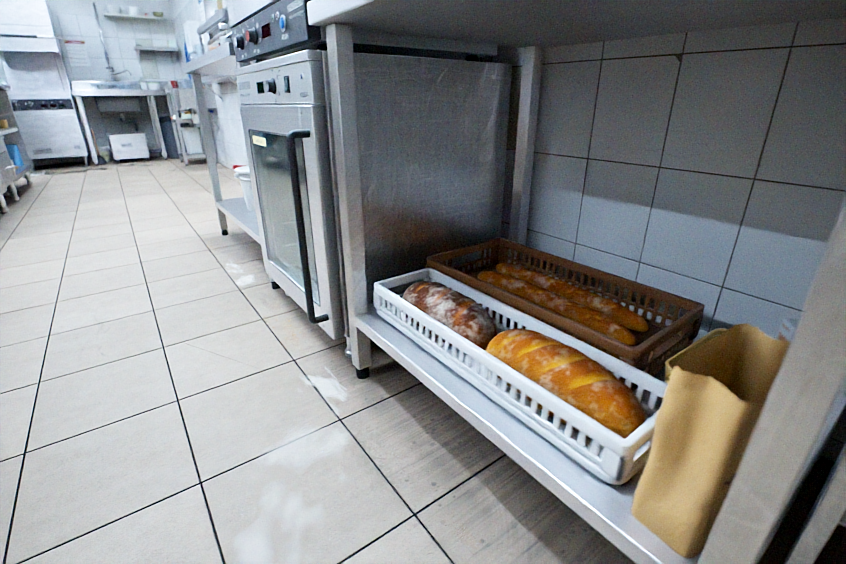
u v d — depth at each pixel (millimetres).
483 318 851
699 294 994
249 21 1118
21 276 1797
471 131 1181
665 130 971
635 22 776
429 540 705
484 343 838
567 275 1126
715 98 875
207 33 4143
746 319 924
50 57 4950
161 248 2141
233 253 2065
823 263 298
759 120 822
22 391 1067
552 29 863
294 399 1047
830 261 294
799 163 787
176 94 4492
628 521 522
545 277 1106
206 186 3747
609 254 1165
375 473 836
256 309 1504
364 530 723
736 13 679
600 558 673
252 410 1009
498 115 1222
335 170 975
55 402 1028
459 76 1098
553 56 1160
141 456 872
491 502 774
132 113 5714
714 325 983
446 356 833
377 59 950
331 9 725
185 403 1030
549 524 731
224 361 1200
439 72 1058
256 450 891
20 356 1217
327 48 832
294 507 764
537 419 656
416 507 765
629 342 856
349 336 1153
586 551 685
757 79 809
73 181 4083
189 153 5142
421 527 727
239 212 2022
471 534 715
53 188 3747
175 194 3426
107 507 758
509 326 947
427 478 825
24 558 665
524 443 647
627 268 1131
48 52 4925
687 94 916
